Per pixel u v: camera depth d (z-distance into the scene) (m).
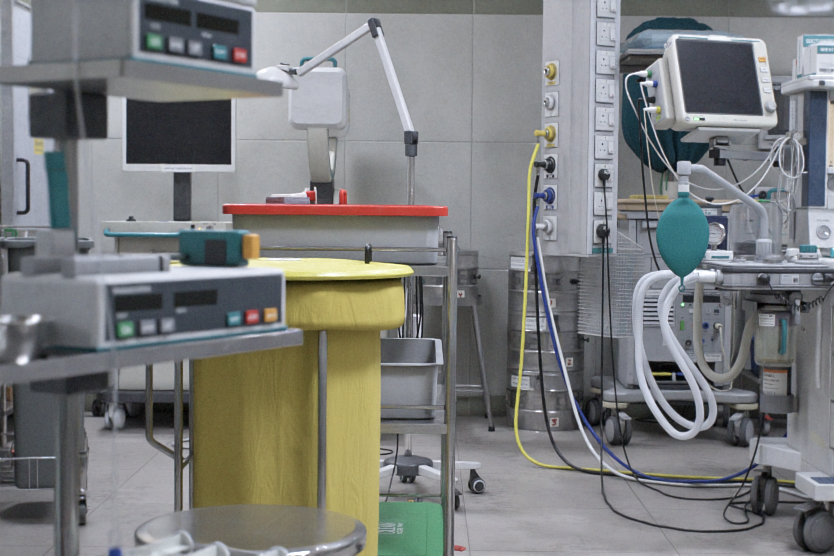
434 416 3.115
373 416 2.592
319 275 2.435
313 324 2.443
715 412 4.064
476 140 6.679
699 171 3.954
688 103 4.149
